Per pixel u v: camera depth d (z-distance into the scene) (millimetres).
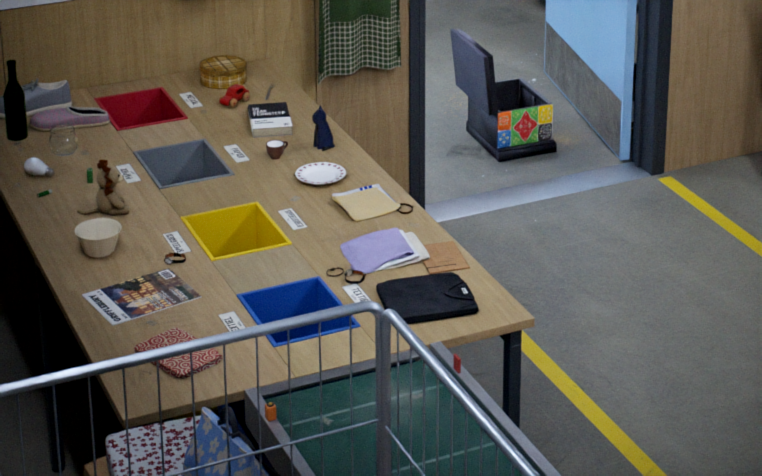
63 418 5989
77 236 5215
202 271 5179
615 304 6807
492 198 7663
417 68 7161
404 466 4267
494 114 8007
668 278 7014
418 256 5240
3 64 6357
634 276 7024
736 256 7203
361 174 5834
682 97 7878
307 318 3231
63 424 5955
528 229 7397
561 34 8736
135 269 5183
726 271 7079
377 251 5270
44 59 6412
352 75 7041
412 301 4992
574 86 8602
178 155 6038
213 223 5556
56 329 6547
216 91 6488
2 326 6560
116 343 4784
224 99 6339
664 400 6168
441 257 5280
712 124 8010
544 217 7506
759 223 7492
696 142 7999
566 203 7639
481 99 7970
